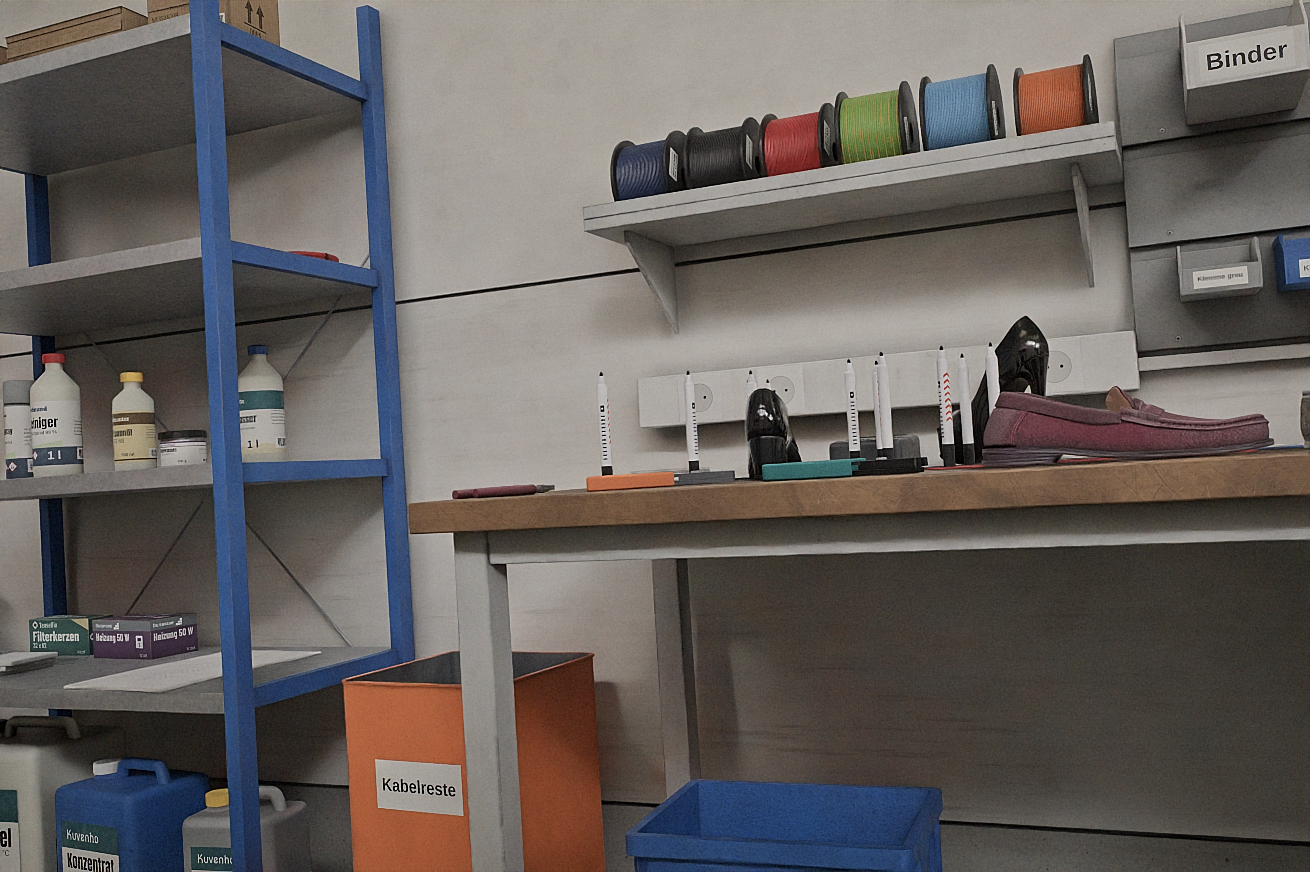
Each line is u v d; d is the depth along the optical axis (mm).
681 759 2103
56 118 2440
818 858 1581
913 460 1374
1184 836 1901
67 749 2418
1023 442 1343
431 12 2466
